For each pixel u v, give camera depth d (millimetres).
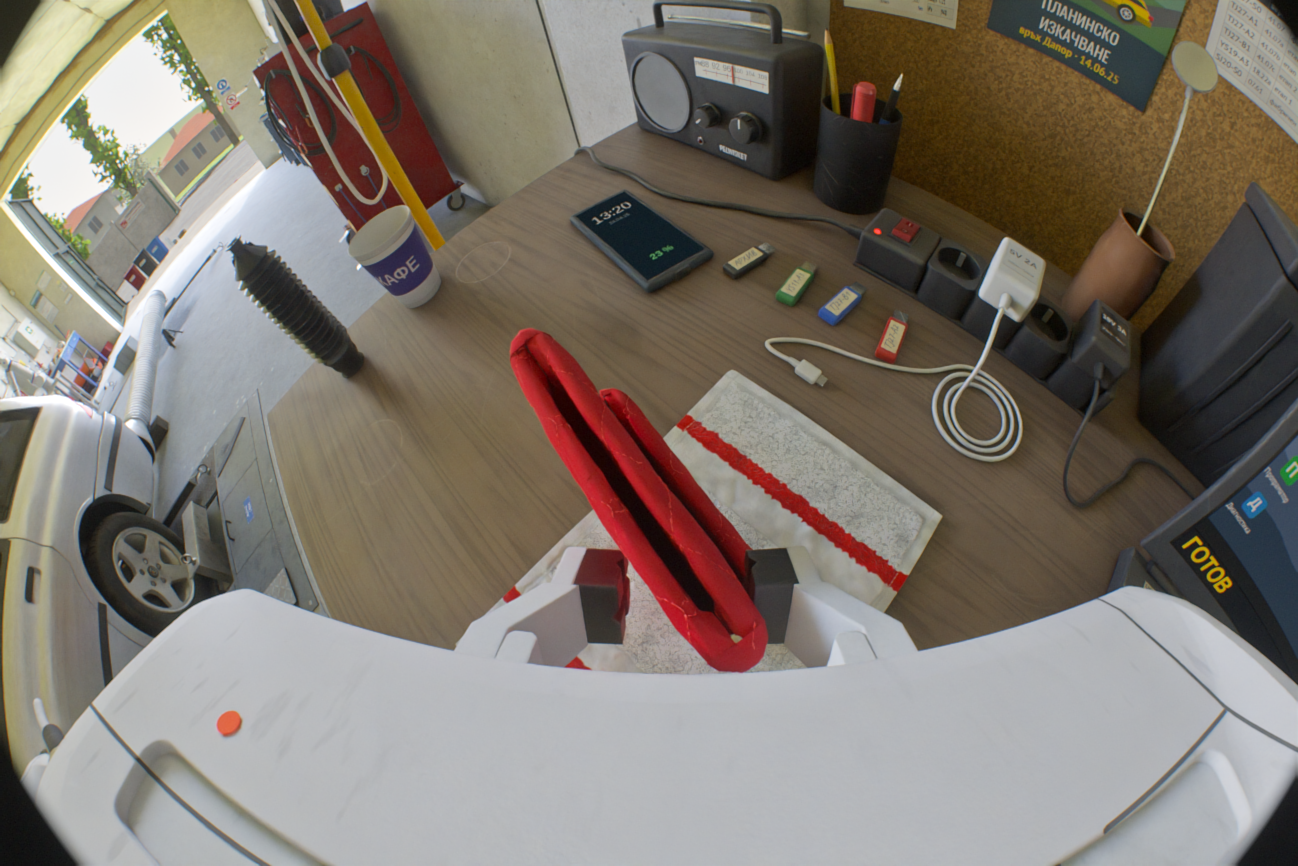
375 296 1680
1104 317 201
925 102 392
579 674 51
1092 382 218
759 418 284
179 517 1253
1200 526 119
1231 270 116
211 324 2106
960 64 318
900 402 279
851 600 73
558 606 79
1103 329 197
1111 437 228
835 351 305
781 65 303
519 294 387
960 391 262
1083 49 189
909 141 453
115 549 695
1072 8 164
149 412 1513
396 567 269
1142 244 178
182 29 1871
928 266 290
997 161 375
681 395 307
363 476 313
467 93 1179
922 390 280
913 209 381
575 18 522
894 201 390
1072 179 306
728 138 421
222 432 1464
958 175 434
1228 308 120
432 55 1107
